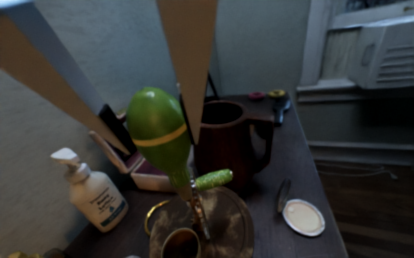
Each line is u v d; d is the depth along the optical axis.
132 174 0.353
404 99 1.034
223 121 0.335
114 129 0.075
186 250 0.150
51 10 0.279
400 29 0.765
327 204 0.272
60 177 0.294
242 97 0.796
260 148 0.430
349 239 0.894
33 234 0.260
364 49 0.941
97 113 0.068
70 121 0.308
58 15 0.288
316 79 1.109
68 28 0.303
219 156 0.255
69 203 0.308
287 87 1.213
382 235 0.884
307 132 1.357
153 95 0.077
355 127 1.218
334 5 0.967
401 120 1.102
